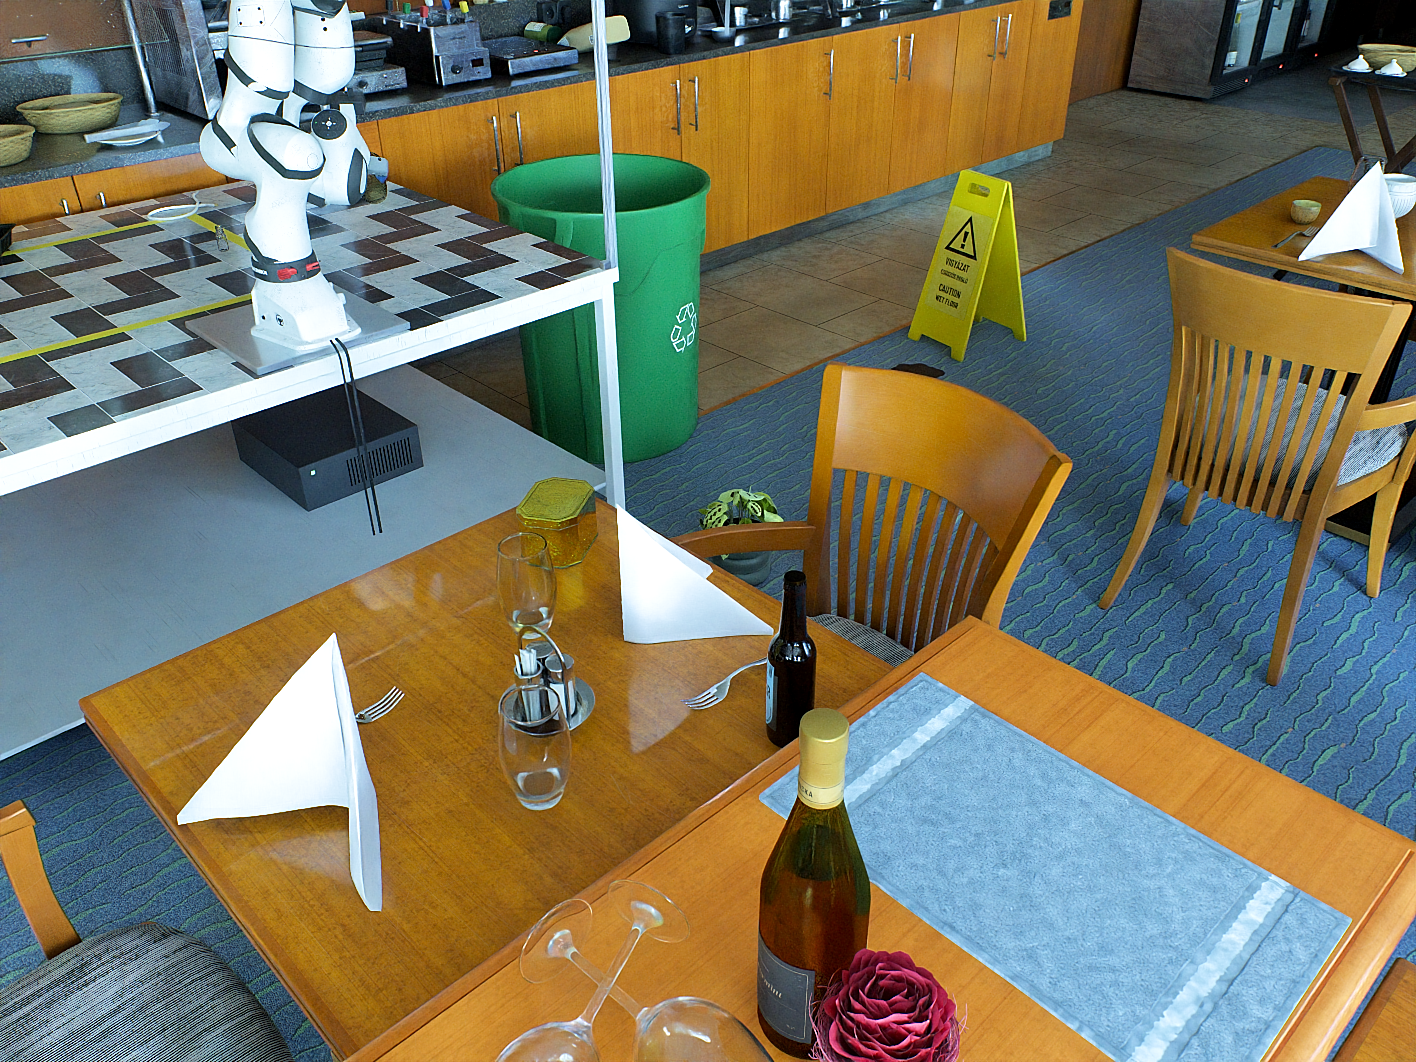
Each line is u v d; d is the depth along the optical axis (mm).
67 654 2342
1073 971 945
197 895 2105
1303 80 8201
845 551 1975
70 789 2336
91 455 1974
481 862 1201
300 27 2199
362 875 1152
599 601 1595
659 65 4240
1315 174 6133
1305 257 2765
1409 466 2577
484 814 1258
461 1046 896
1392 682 2592
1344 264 2737
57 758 2413
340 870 1193
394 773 1313
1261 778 1136
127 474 2977
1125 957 956
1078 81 7621
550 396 3408
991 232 3941
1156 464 2652
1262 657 2670
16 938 2029
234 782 1226
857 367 1887
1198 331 2416
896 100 5300
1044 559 3023
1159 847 1057
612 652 1498
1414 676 2609
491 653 1498
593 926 991
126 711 1407
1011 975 942
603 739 1358
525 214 3100
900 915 999
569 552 1658
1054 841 1063
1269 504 2475
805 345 4240
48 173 2990
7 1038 1321
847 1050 791
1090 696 1242
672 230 3144
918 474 1858
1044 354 4154
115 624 2428
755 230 4964
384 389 3405
